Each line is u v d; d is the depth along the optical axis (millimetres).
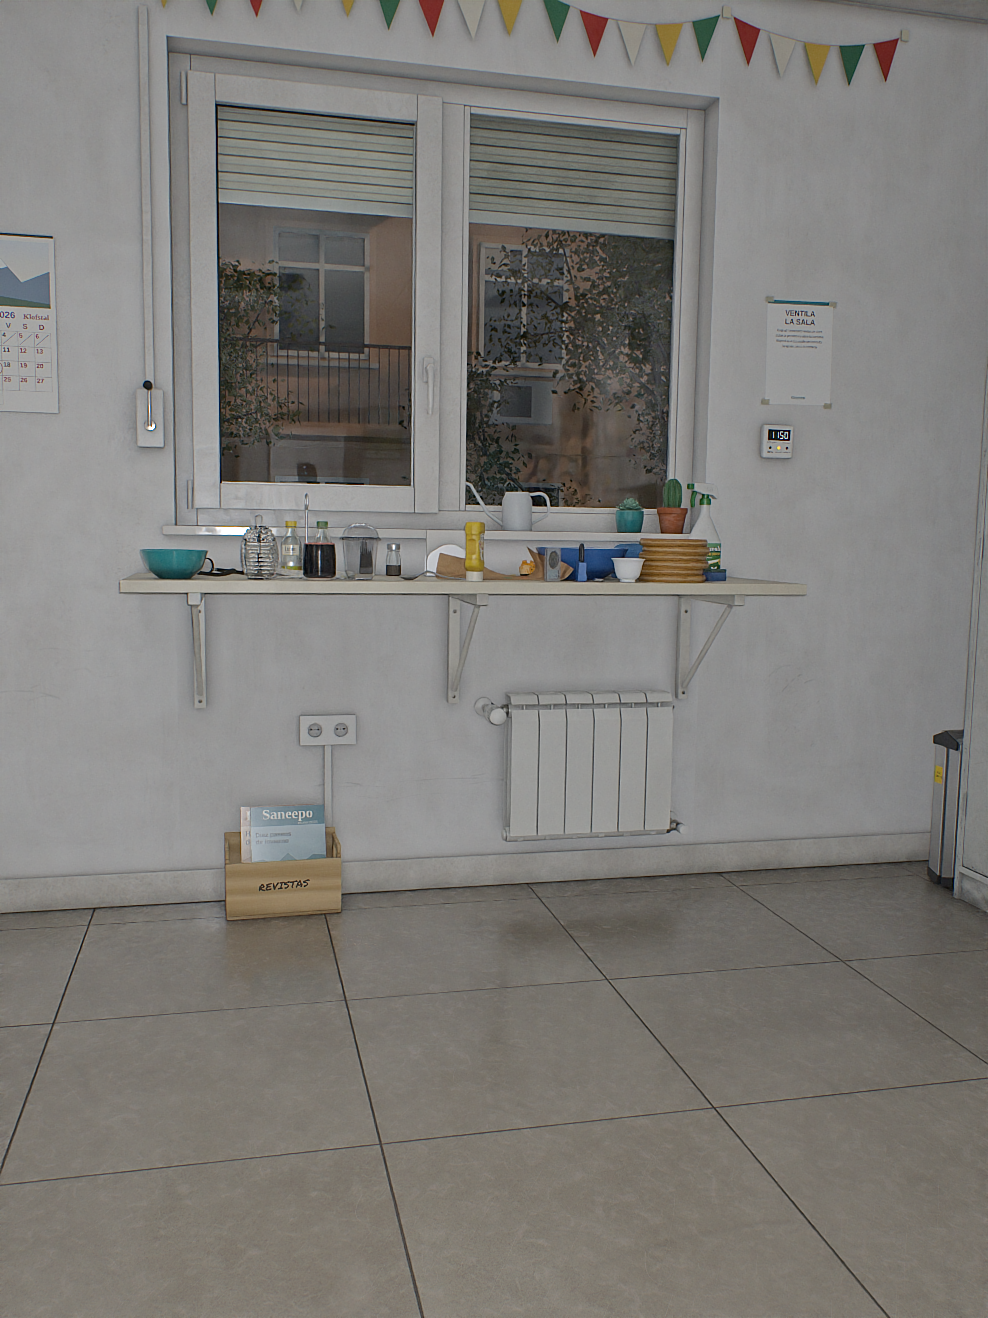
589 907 3122
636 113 3254
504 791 3257
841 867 3541
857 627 3495
